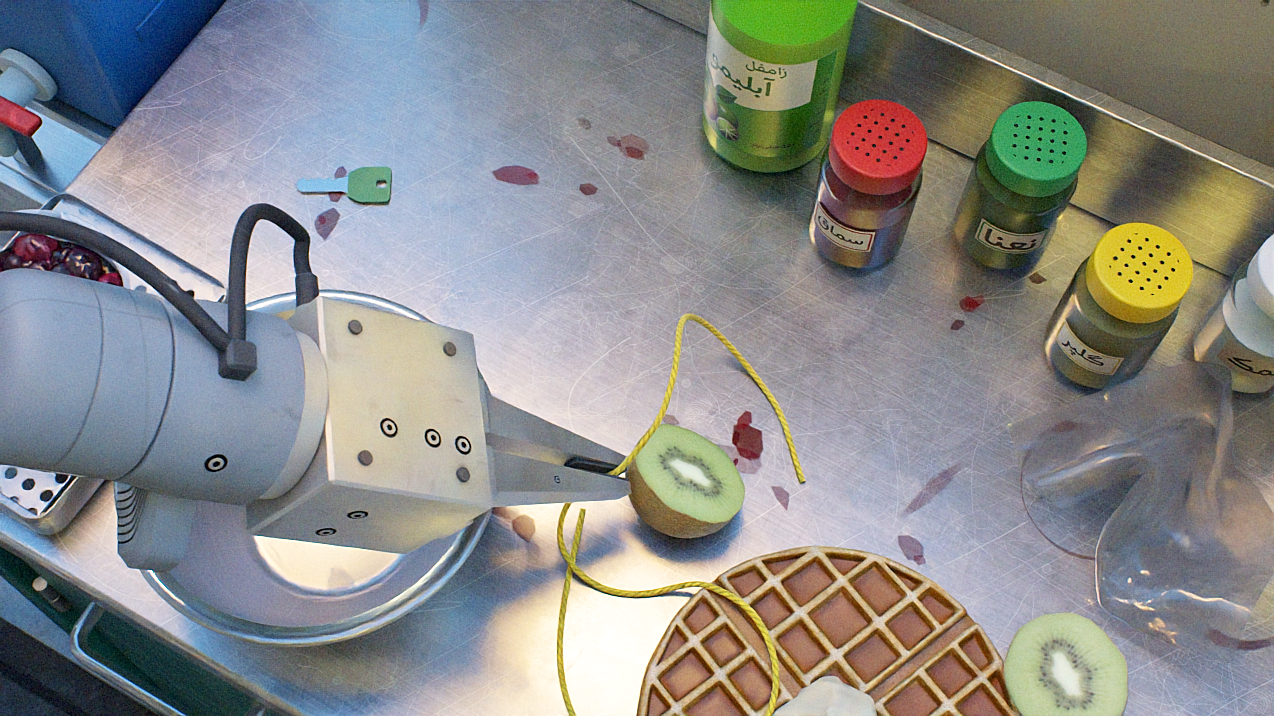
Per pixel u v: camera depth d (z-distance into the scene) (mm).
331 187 864
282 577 768
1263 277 744
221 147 877
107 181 867
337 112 889
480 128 885
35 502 758
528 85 898
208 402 565
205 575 739
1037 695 717
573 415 808
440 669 750
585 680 748
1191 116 855
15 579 1064
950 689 737
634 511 786
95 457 553
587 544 778
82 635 868
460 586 768
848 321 834
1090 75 870
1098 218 864
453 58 906
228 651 752
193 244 850
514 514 785
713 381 818
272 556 773
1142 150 801
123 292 567
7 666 1638
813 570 762
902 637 748
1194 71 827
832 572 756
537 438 706
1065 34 854
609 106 892
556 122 887
